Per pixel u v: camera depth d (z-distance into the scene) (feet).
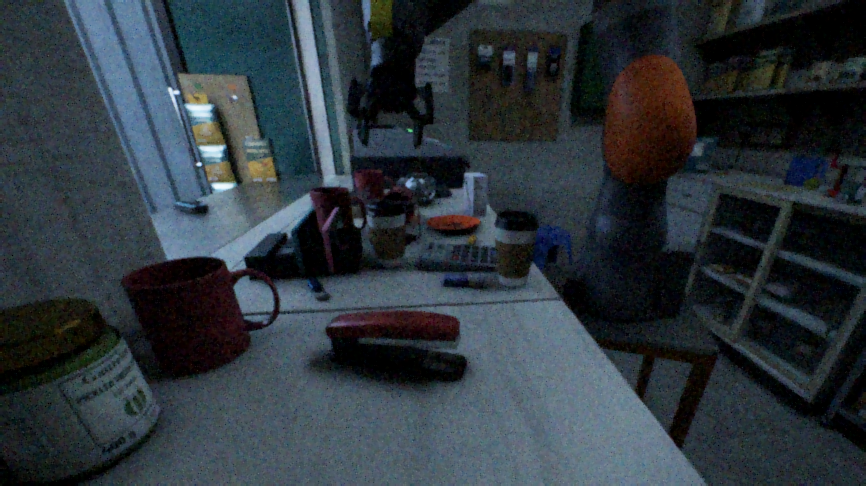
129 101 7.403
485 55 7.015
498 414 0.997
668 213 7.343
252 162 4.490
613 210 2.450
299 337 1.339
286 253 1.801
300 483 0.801
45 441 0.728
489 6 6.824
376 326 1.099
